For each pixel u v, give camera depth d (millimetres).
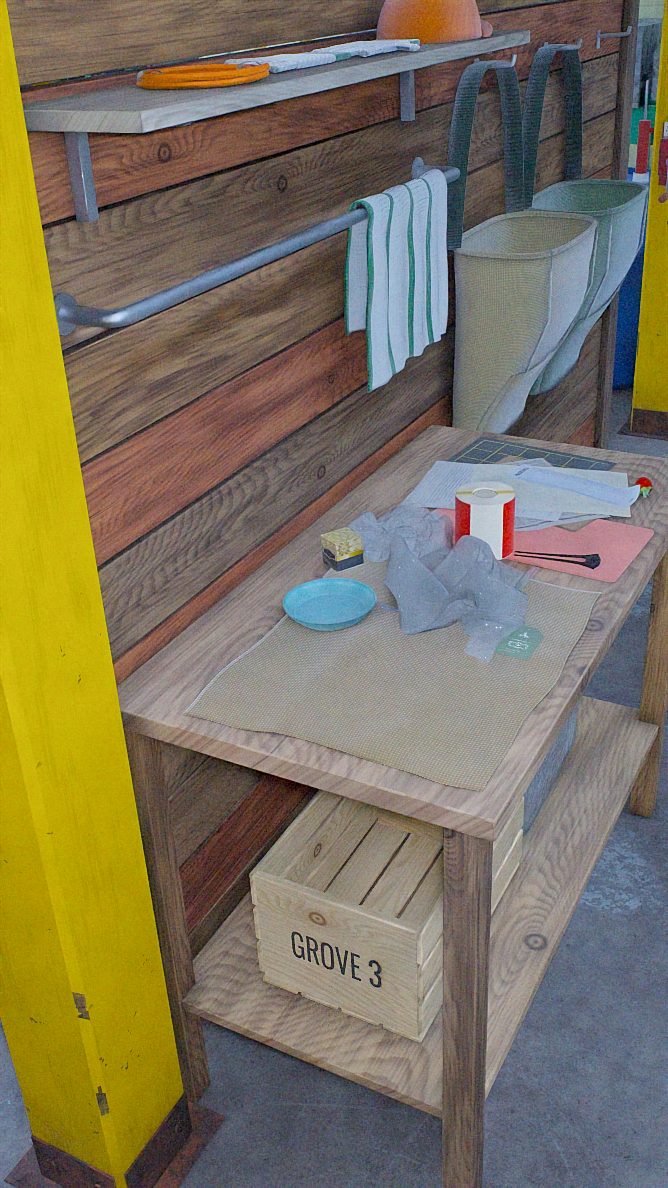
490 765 1449
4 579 1293
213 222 1645
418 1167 1896
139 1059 1769
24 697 1363
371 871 2133
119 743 1557
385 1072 1757
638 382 4597
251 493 1888
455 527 1944
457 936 1501
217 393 1741
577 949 2295
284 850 1892
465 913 1474
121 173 1448
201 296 1655
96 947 1603
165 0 1457
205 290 1502
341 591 1846
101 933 1607
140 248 1511
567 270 2384
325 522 2098
